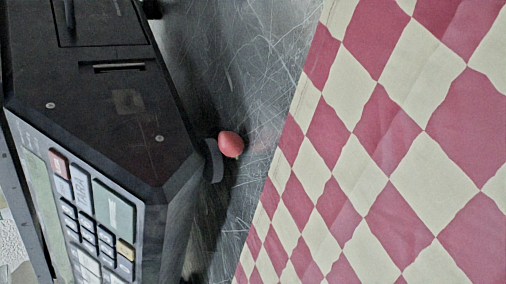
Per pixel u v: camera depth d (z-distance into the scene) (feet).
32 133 1.184
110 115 1.227
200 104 1.512
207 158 1.333
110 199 1.146
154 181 1.105
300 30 0.823
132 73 1.380
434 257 0.590
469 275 0.541
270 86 0.978
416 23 0.556
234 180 1.305
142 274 1.403
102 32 1.492
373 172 0.679
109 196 1.138
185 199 1.256
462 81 0.506
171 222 1.234
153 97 1.327
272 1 0.908
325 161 0.804
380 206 0.678
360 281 0.762
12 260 3.859
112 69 1.411
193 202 1.377
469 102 0.502
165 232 1.226
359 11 0.653
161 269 1.420
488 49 0.470
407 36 0.573
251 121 1.112
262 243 1.162
